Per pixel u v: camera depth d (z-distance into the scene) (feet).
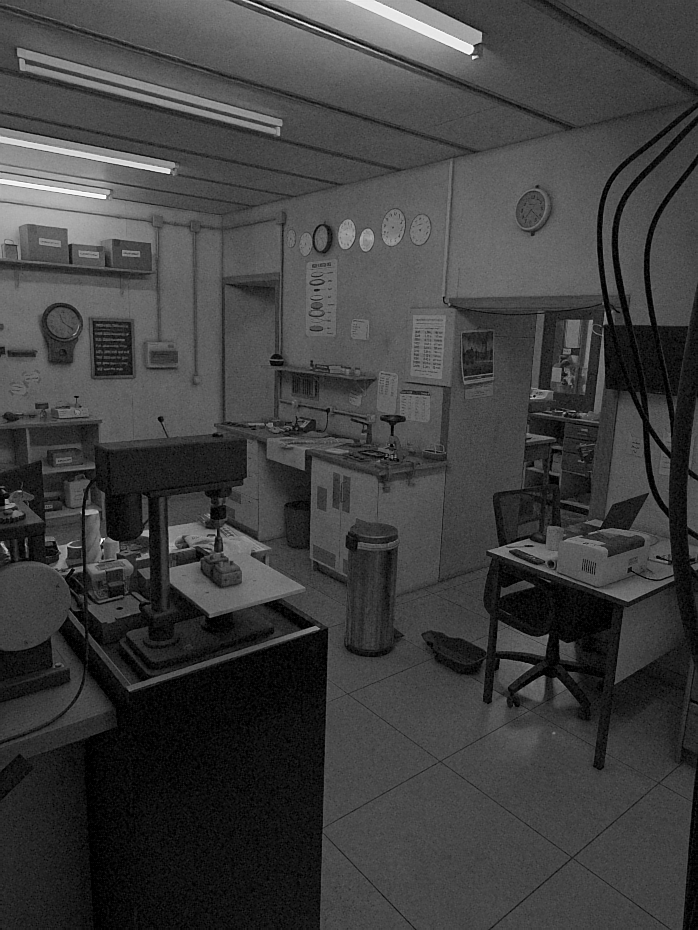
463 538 14.823
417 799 7.751
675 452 1.059
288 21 7.429
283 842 4.733
